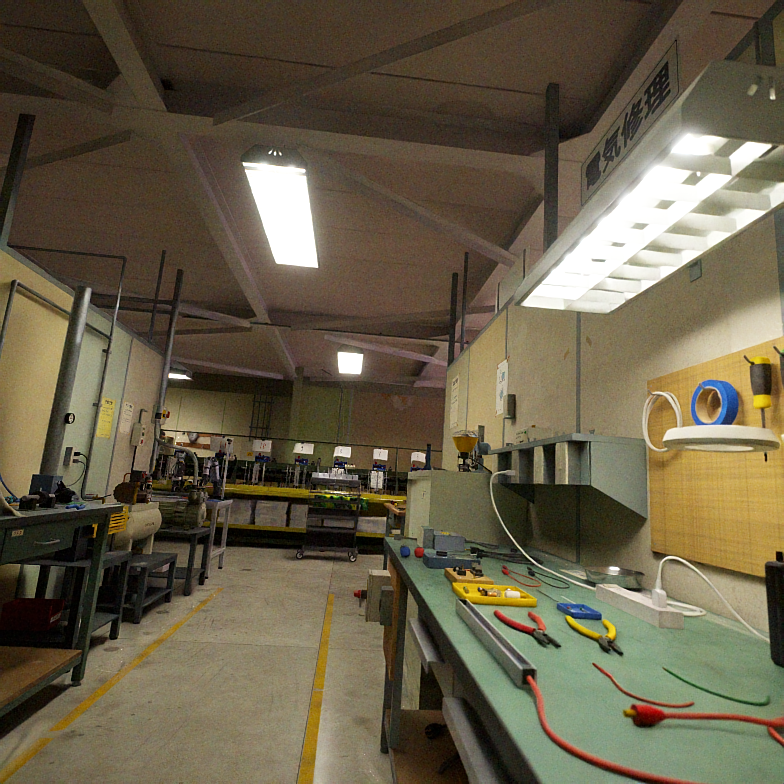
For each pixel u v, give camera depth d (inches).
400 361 328.99
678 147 29.47
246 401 415.65
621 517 58.83
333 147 108.91
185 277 210.56
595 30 85.90
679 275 51.83
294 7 85.65
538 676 24.97
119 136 108.94
